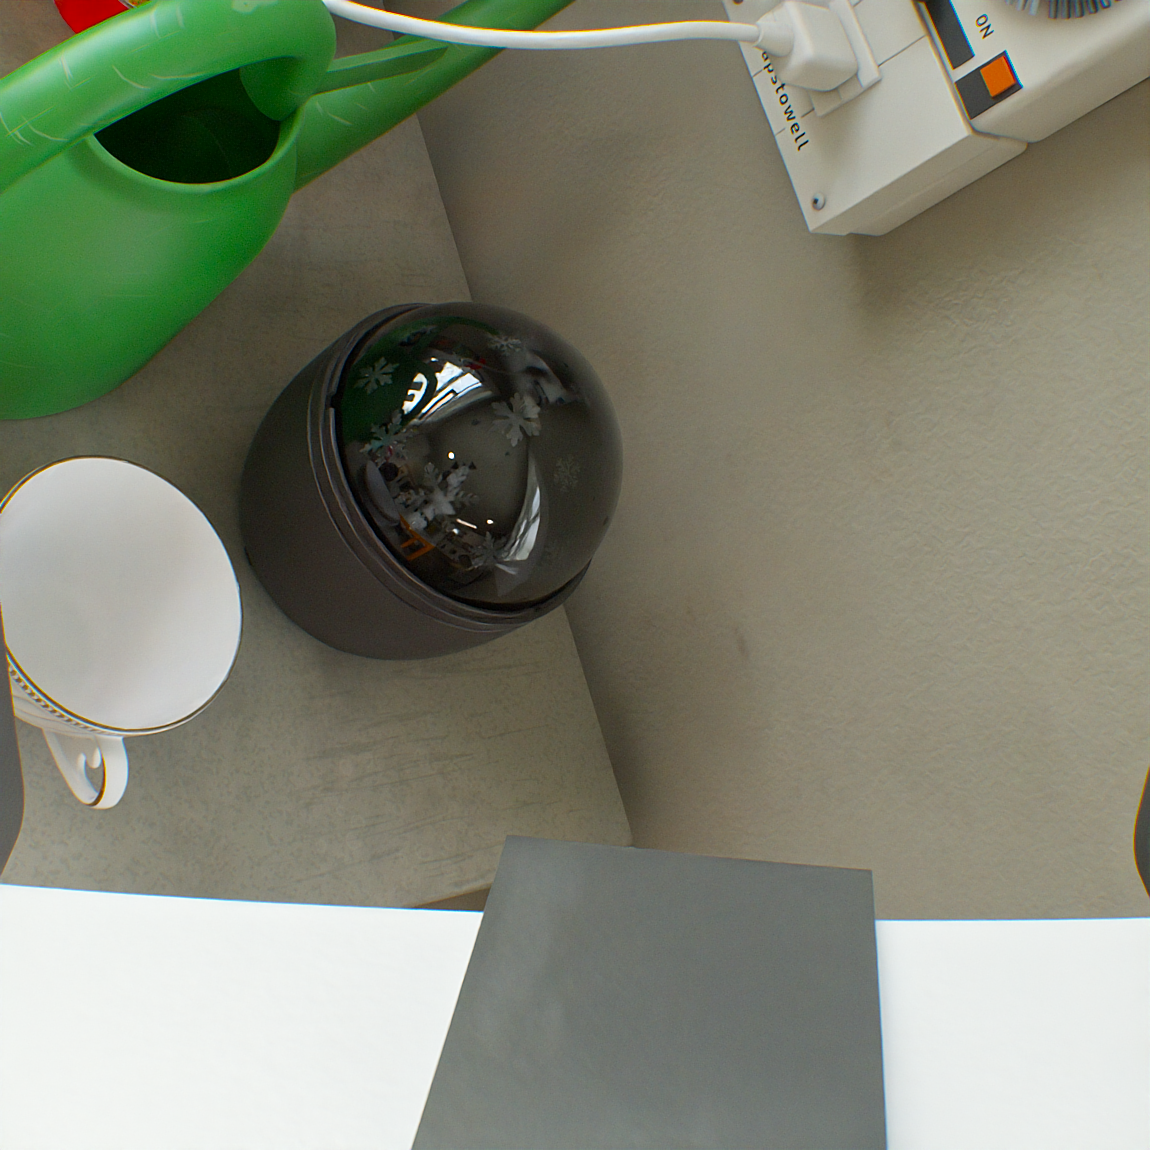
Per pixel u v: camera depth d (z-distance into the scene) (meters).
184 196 0.505
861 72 0.562
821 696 0.651
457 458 0.554
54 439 0.595
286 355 0.675
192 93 0.596
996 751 0.594
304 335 0.684
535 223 0.749
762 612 0.670
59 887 0.537
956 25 0.535
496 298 0.771
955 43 0.537
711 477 0.685
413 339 0.573
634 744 0.725
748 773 0.680
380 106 0.626
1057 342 0.567
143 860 0.560
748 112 0.658
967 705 0.602
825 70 0.551
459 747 0.660
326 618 0.601
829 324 0.638
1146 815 0.122
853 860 0.643
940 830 0.613
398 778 0.637
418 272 0.736
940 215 0.598
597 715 0.740
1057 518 0.571
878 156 0.564
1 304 0.513
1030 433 0.577
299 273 0.694
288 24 0.471
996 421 0.587
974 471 0.595
